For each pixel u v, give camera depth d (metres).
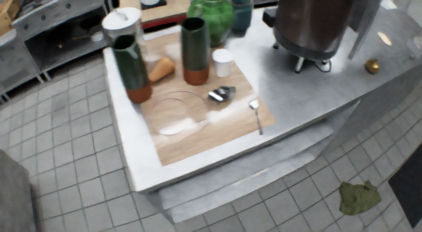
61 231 1.336
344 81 0.928
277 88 0.893
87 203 1.479
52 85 2.096
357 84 0.922
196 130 0.788
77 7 1.701
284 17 0.784
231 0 1.046
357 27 0.839
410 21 1.384
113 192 1.540
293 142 1.194
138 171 0.706
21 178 1.287
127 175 1.617
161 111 0.827
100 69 2.198
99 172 1.618
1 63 1.619
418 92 2.136
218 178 1.090
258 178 1.444
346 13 0.657
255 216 1.474
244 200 1.537
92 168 1.632
